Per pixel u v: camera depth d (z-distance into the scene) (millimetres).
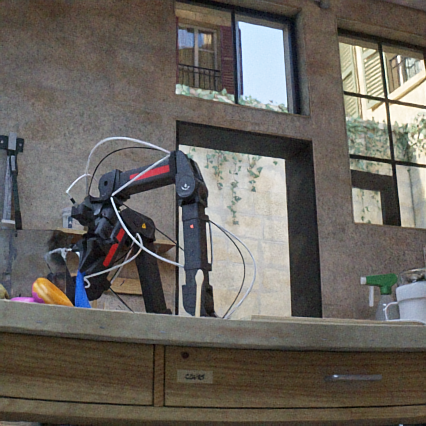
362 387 1347
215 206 8705
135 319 1231
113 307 3803
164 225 4070
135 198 4084
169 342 1248
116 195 1997
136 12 4547
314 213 4374
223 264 8448
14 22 4277
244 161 9054
